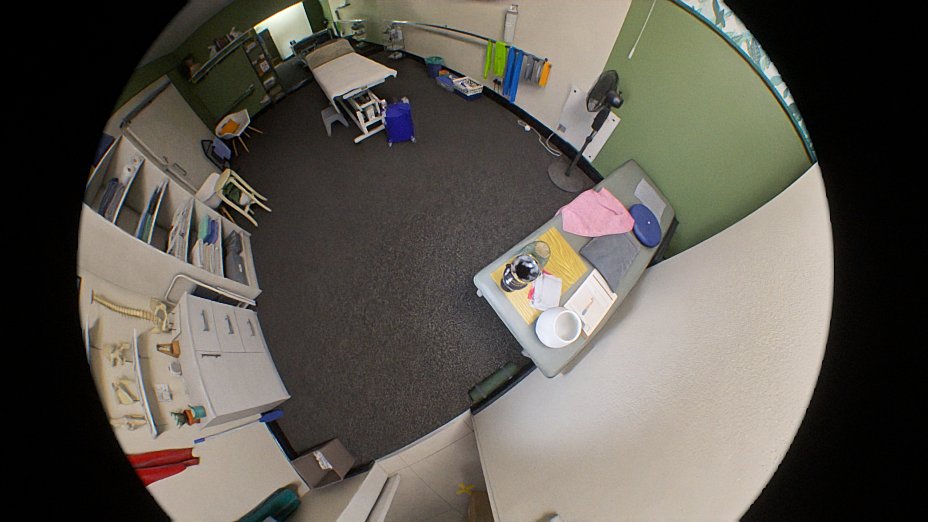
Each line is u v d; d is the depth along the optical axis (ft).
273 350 4.587
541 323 2.672
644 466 0.694
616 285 3.120
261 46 4.134
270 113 8.340
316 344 4.717
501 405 3.641
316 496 2.500
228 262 4.261
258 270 5.271
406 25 6.859
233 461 1.680
